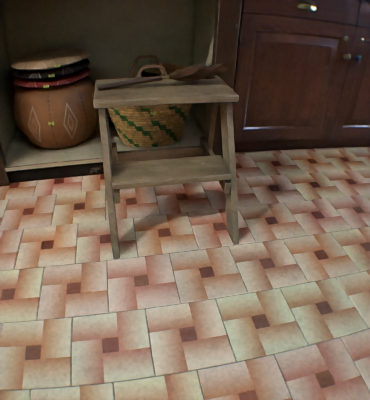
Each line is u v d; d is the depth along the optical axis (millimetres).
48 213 1192
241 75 1317
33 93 1232
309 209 1257
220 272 992
